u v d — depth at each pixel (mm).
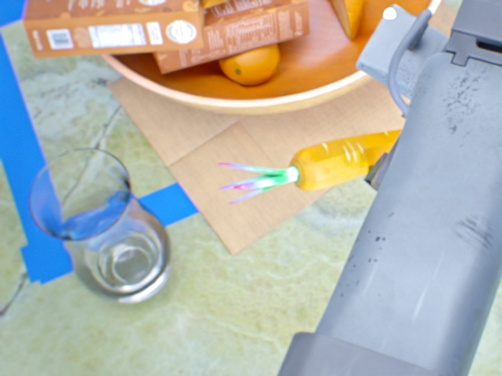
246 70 839
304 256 831
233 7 813
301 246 835
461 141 380
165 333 804
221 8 812
